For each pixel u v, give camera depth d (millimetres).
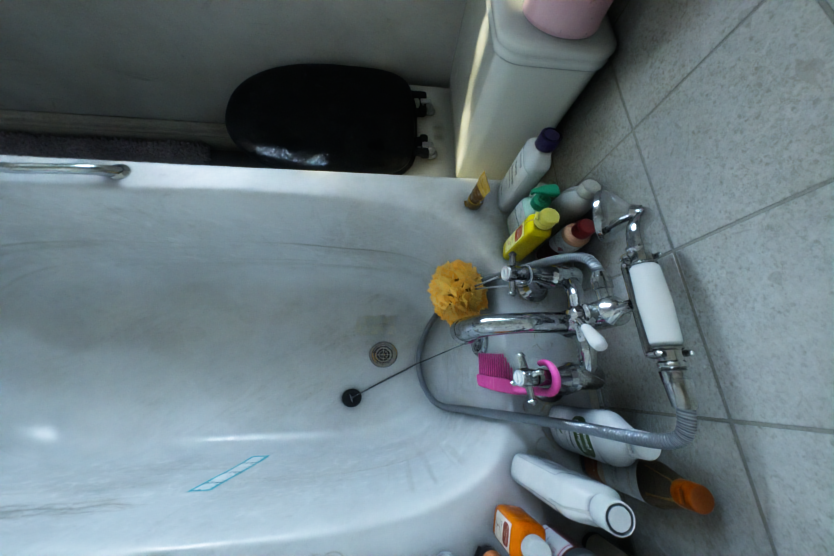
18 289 779
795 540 289
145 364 837
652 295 329
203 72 955
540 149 525
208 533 447
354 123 812
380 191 659
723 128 358
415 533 461
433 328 928
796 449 290
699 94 386
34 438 732
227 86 1001
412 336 941
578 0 447
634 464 413
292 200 641
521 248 578
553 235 636
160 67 937
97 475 645
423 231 698
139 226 695
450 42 887
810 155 285
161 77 967
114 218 667
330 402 854
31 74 948
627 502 482
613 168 527
